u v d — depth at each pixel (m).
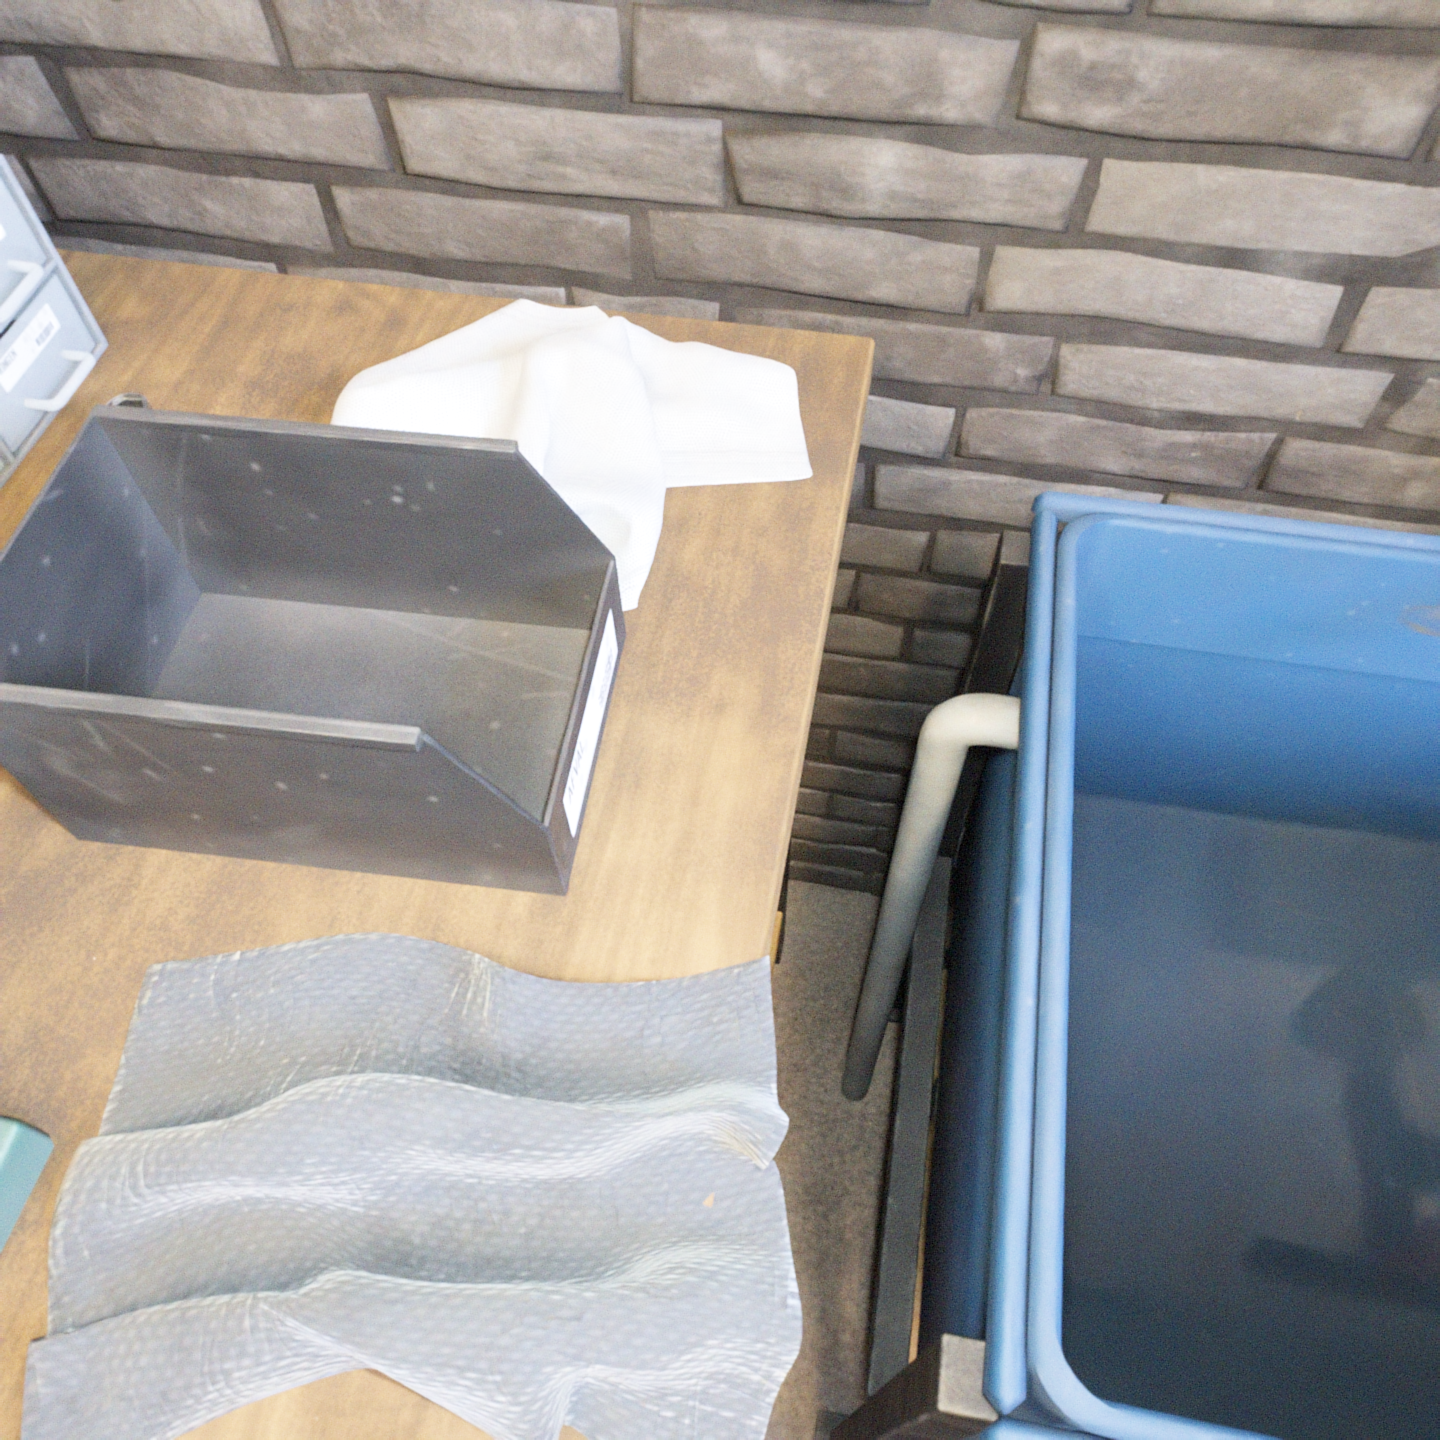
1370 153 0.636
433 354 0.707
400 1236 0.435
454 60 0.688
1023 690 0.659
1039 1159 0.510
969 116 0.659
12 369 0.661
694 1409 0.405
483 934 0.506
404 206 0.777
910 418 0.842
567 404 0.668
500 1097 0.424
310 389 0.708
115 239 0.849
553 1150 0.424
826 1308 1.231
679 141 0.703
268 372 0.717
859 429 0.690
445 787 0.445
